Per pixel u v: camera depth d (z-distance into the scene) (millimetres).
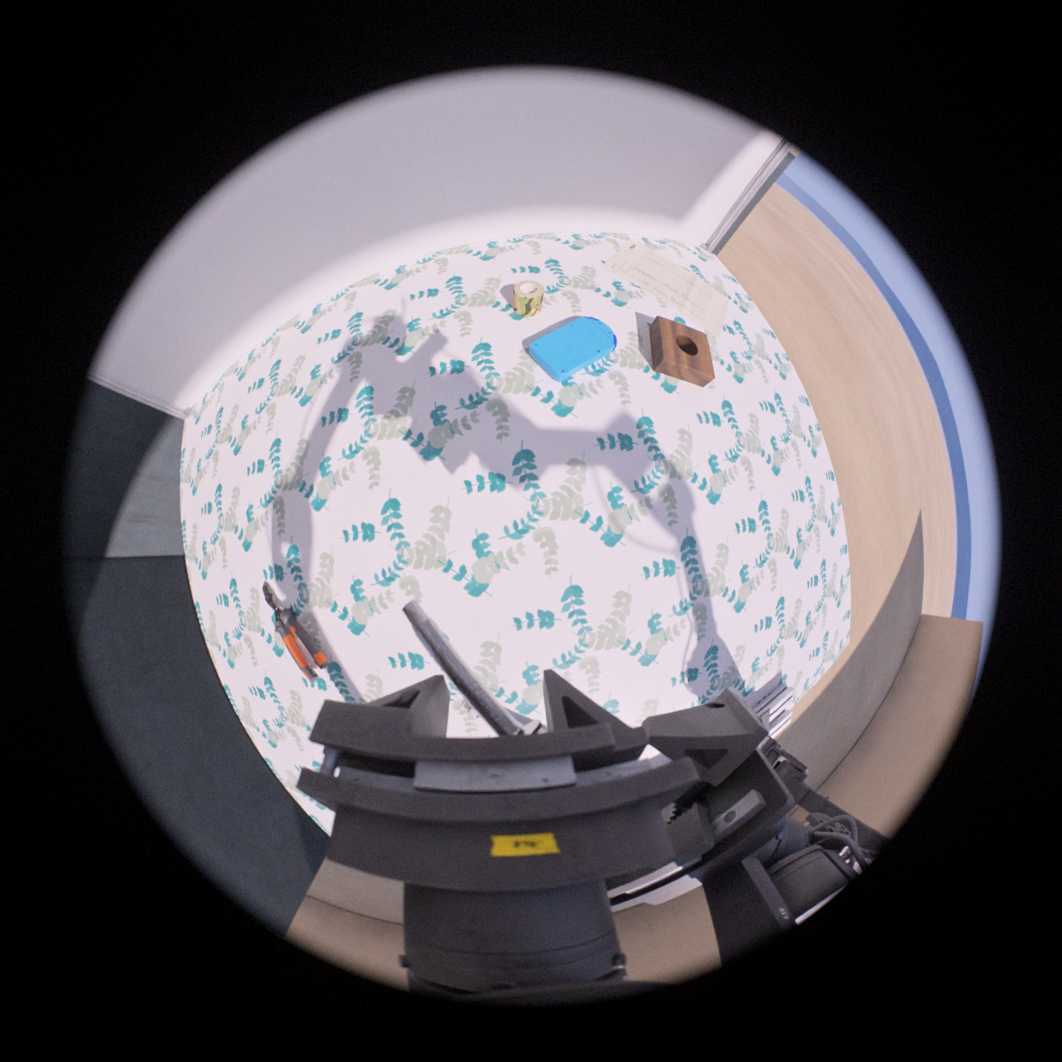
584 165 215
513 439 404
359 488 387
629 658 410
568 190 290
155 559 716
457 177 215
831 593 454
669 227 396
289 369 376
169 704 474
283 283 272
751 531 431
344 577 382
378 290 391
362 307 389
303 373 379
